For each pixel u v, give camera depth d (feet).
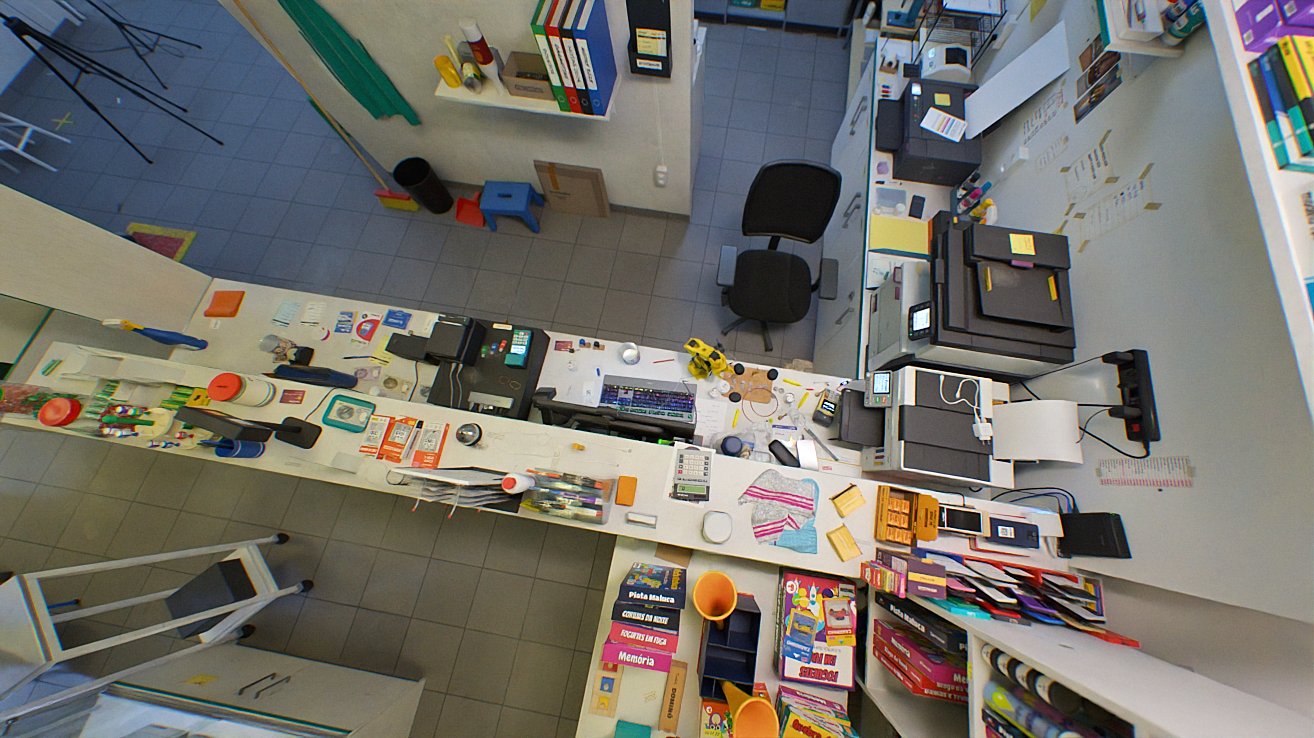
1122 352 3.448
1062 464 4.048
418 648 6.714
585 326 8.333
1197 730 1.746
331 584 6.985
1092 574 3.776
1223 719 1.925
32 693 6.541
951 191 6.127
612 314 8.408
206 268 8.720
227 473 7.511
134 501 7.373
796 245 8.867
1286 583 2.444
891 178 6.258
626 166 7.712
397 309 5.642
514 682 6.577
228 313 5.557
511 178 8.640
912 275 4.686
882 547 3.858
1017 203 5.308
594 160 7.701
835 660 4.076
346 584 6.985
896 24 7.043
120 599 6.923
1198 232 3.205
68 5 10.542
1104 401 3.731
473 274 8.673
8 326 5.711
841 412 4.786
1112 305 3.805
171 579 7.009
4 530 7.236
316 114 9.917
